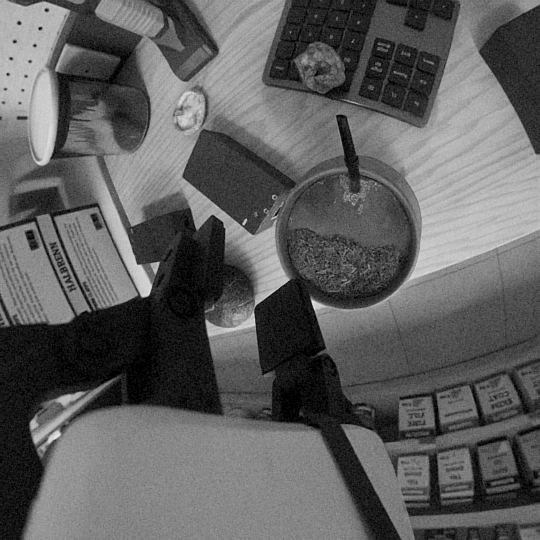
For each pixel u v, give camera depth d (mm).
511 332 844
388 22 116
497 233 147
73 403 1690
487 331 907
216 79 198
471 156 138
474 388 870
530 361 706
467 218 156
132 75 234
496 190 137
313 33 140
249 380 1758
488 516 330
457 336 991
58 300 254
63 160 362
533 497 363
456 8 88
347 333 1257
